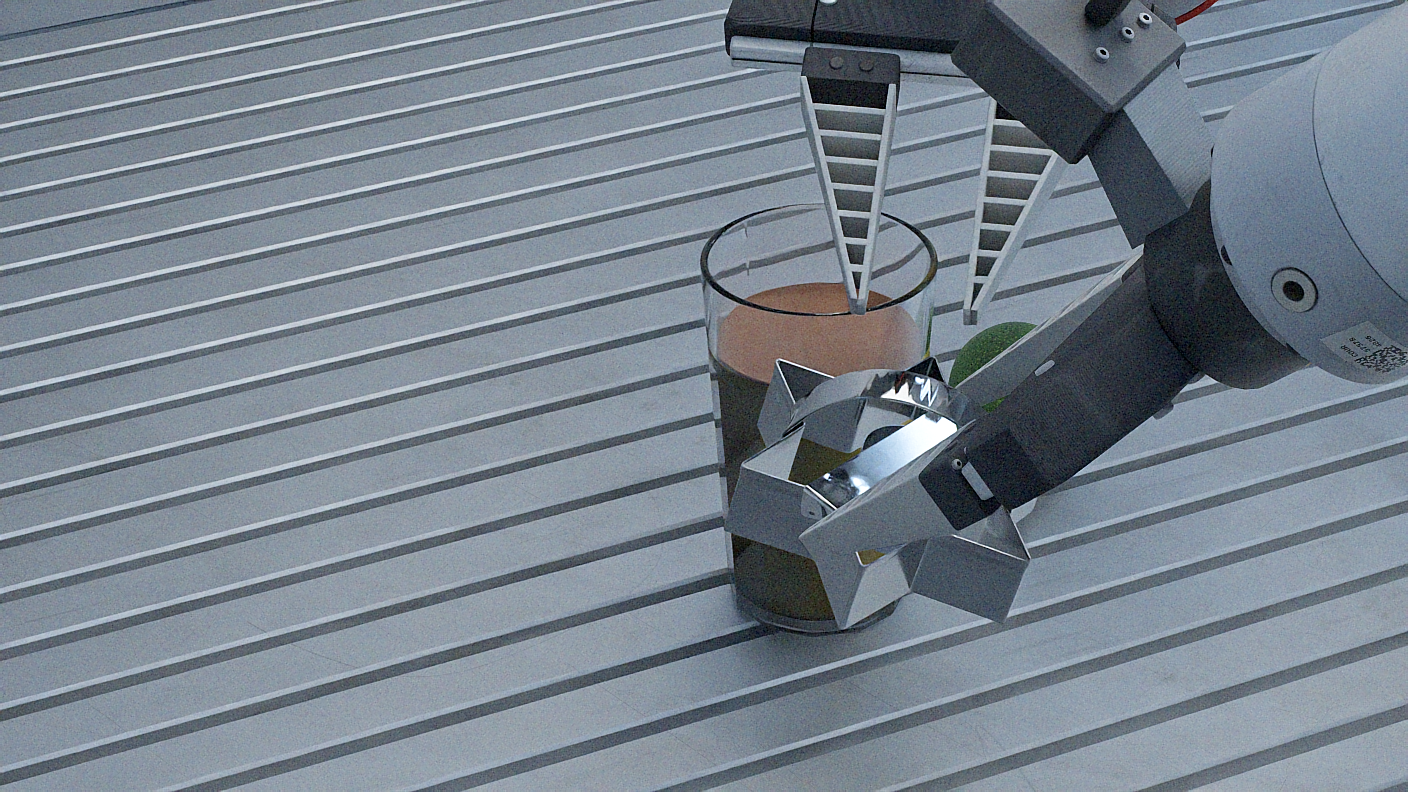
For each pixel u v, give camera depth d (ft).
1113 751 3.643
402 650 3.843
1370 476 4.153
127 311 4.604
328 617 3.910
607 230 4.802
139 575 3.997
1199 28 5.422
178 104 5.222
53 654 3.848
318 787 3.609
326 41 5.435
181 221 4.852
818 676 3.800
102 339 4.532
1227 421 4.281
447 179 4.963
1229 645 3.823
